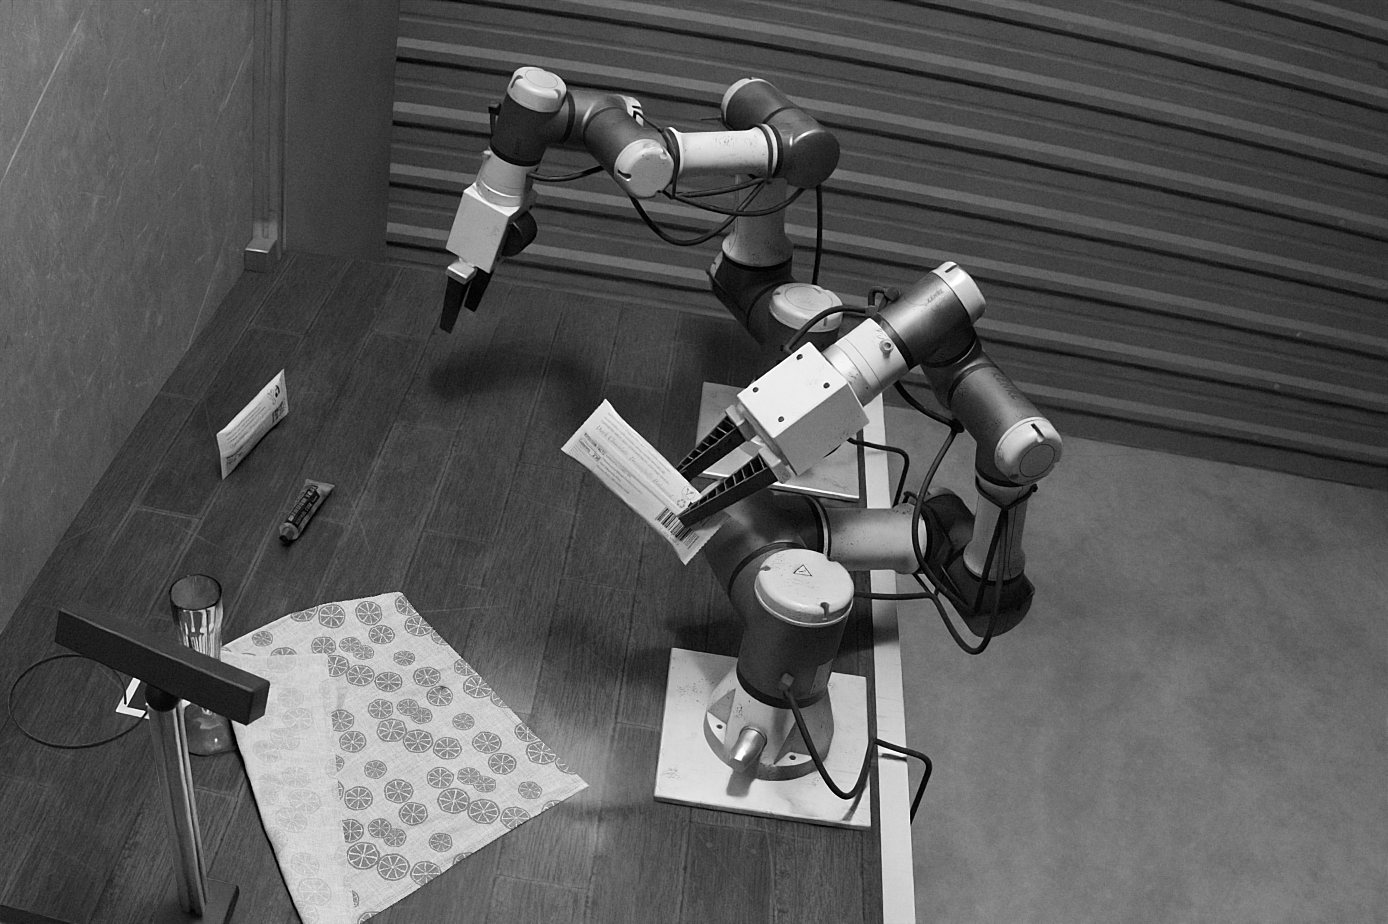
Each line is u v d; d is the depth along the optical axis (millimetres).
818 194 1698
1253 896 2313
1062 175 3071
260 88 1884
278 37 1840
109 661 954
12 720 1261
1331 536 3282
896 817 1349
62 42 1264
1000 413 1286
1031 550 3055
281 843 1191
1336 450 3410
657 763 1352
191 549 1503
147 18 1462
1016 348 3331
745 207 1577
